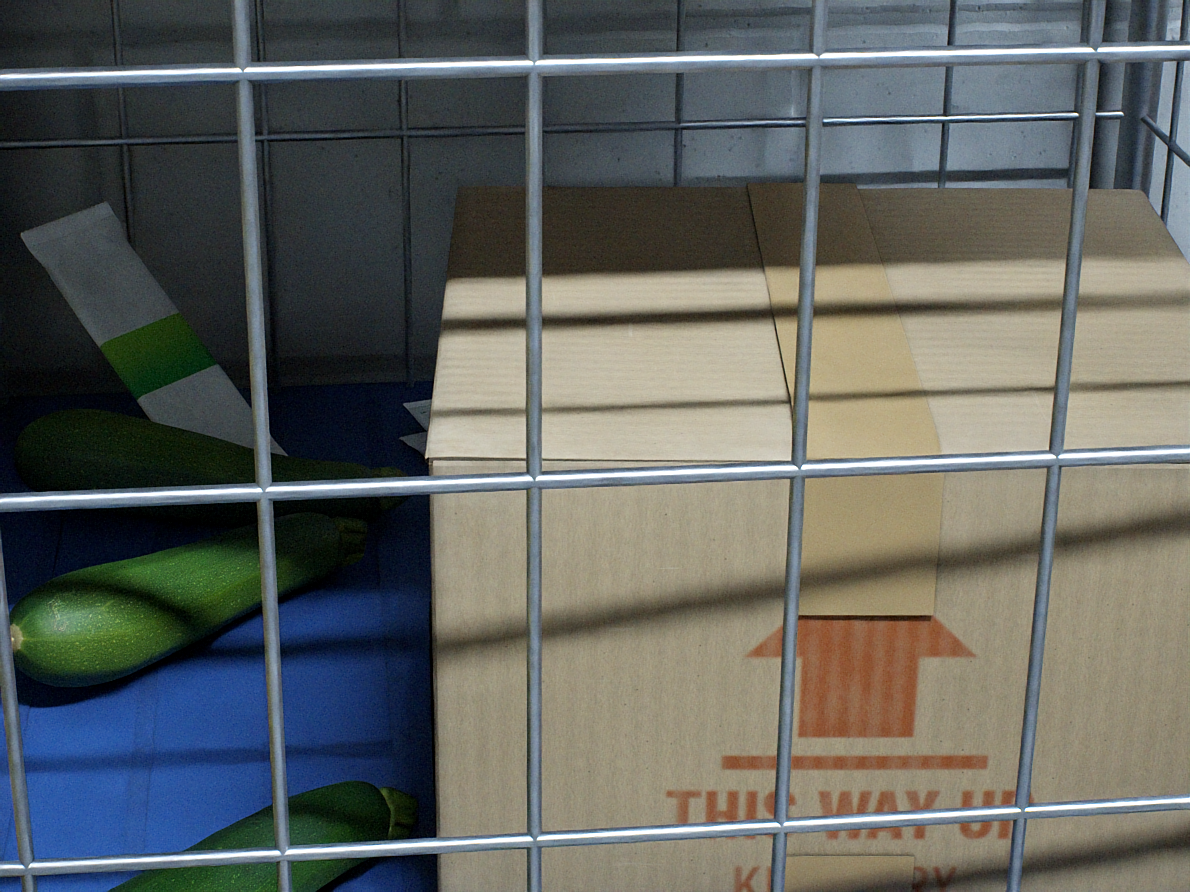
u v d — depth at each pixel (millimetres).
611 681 871
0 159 1366
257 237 657
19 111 1356
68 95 1355
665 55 648
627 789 890
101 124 1364
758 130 1406
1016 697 875
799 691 873
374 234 1408
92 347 1418
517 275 989
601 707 876
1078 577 855
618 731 880
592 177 1408
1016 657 869
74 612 1063
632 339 930
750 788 890
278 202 1394
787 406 876
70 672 1065
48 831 1001
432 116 1383
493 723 878
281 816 731
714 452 842
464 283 981
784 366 905
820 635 864
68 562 1212
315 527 1175
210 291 1411
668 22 1375
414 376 1447
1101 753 885
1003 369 904
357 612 1168
